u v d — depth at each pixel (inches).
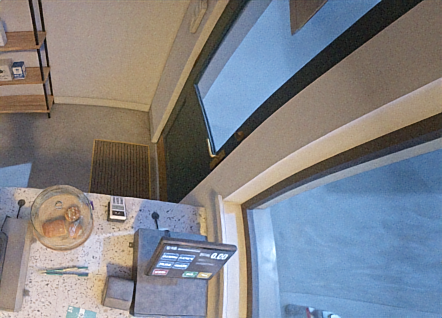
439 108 15.98
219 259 25.62
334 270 70.04
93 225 36.85
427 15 15.52
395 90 15.13
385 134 17.47
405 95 14.82
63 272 38.21
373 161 20.39
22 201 41.87
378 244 72.76
